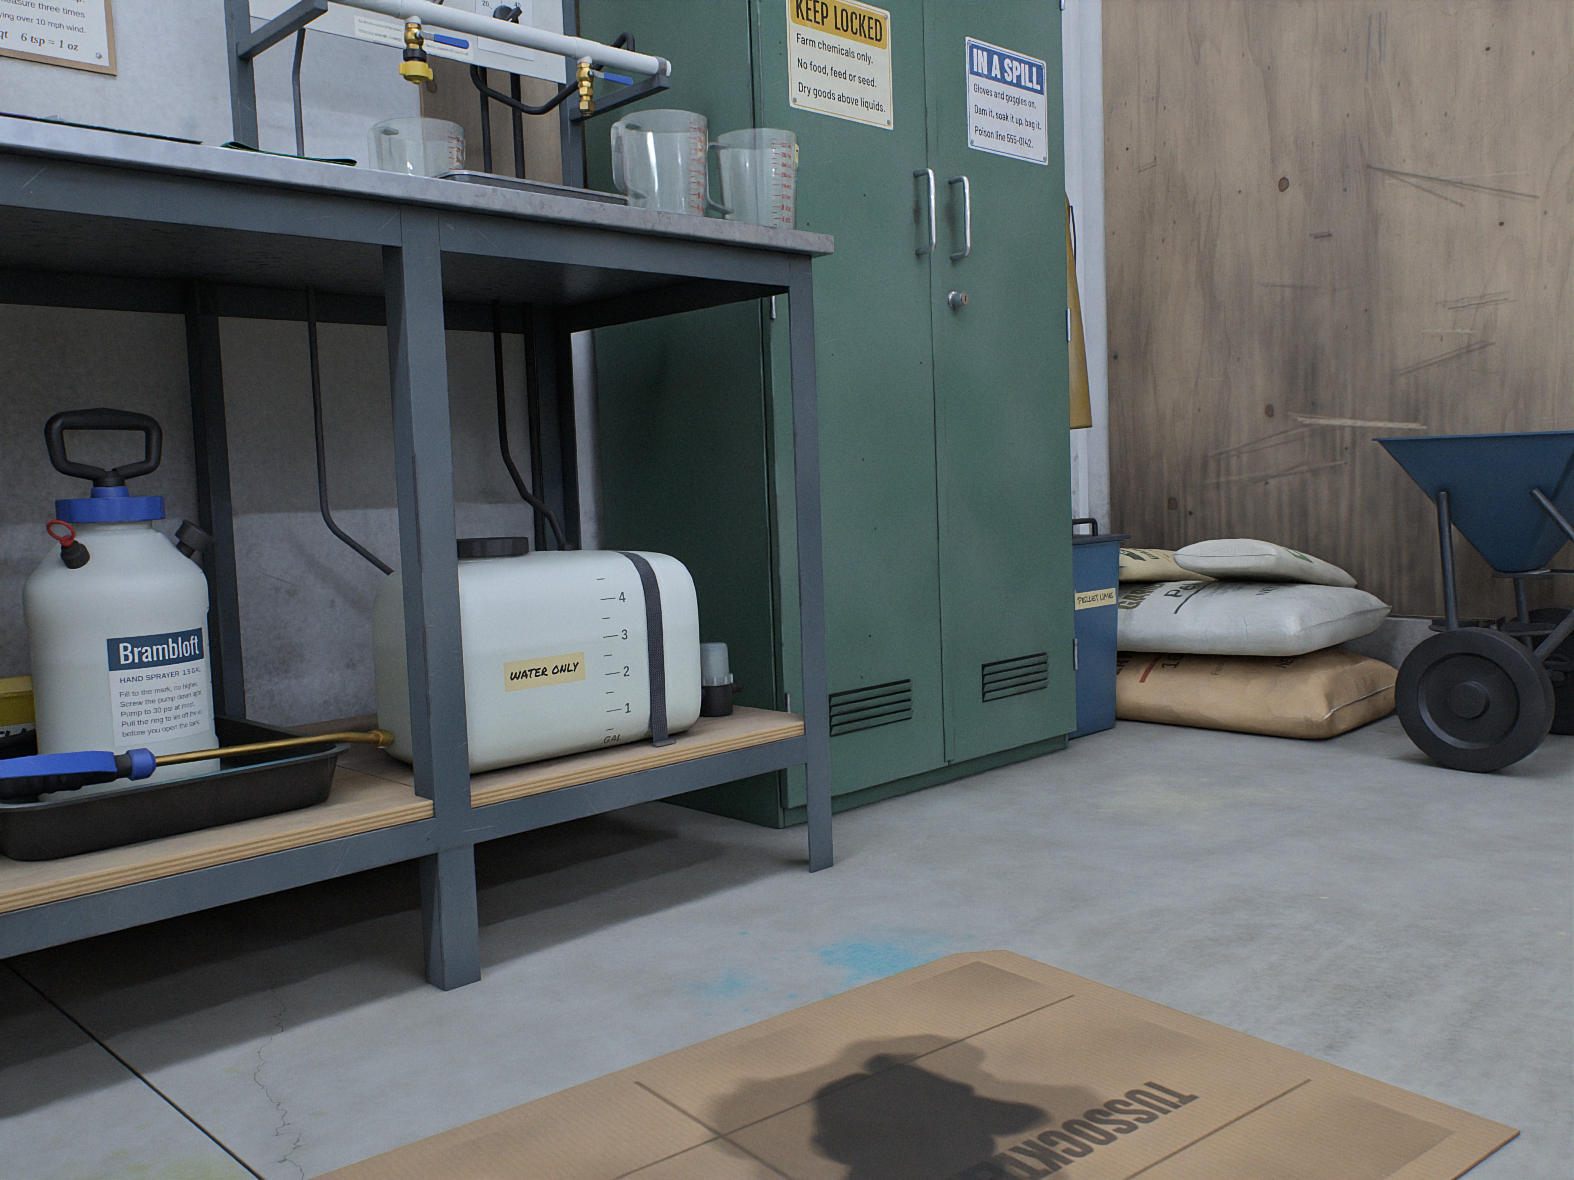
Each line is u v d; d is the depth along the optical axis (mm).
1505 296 2750
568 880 1893
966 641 2404
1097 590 2775
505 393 2291
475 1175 1078
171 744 1454
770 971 1511
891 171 2230
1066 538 2610
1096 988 1416
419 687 1476
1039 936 1592
